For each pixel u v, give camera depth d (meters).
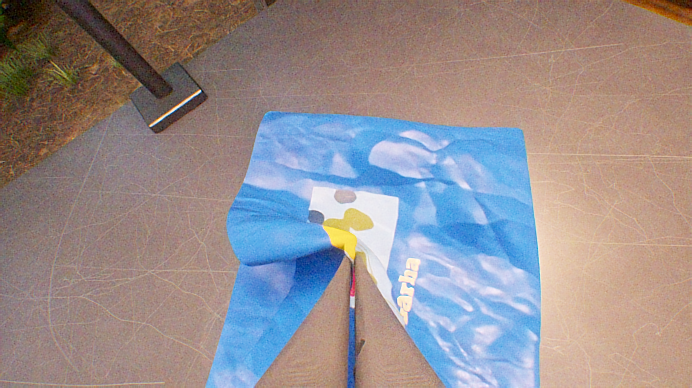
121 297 0.229
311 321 0.082
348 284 0.119
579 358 0.165
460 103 0.250
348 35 0.309
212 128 0.287
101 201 0.272
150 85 0.283
